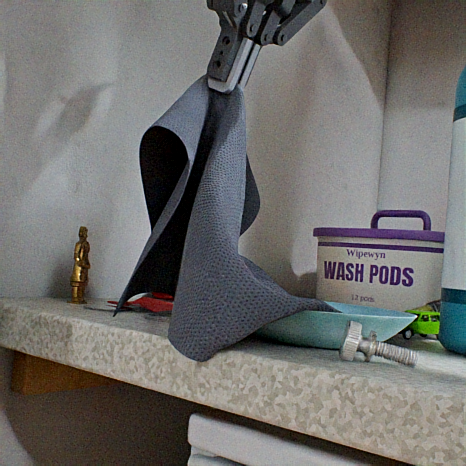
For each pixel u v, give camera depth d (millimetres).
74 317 389
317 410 271
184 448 661
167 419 639
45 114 516
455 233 376
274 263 776
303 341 336
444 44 941
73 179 540
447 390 247
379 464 325
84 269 484
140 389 609
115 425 586
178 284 346
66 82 531
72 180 539
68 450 546
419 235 560
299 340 336
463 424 232
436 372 292
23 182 503
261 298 300
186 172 397
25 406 511
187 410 662
